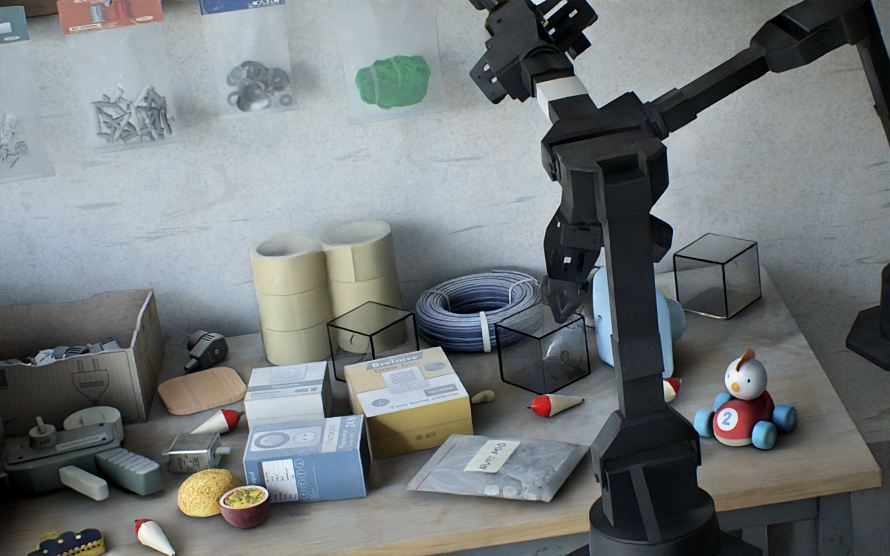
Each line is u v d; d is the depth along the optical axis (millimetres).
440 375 2560
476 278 2849
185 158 2817
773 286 2817
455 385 2530
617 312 2043
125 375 2650
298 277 2729
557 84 2161
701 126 2858
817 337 2980
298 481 2416
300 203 2851
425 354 2620
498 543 2328
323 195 2850
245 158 2823
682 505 2131
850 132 2877
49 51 2752
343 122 2817
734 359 2630
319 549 2325
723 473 2369
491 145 2844
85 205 2829
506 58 2227
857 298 2964
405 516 2369
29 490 2516
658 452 2125
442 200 2866
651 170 2018
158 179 2824
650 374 2071
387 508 2391
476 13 2779
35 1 2710
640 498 2095
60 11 2671
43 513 2482
